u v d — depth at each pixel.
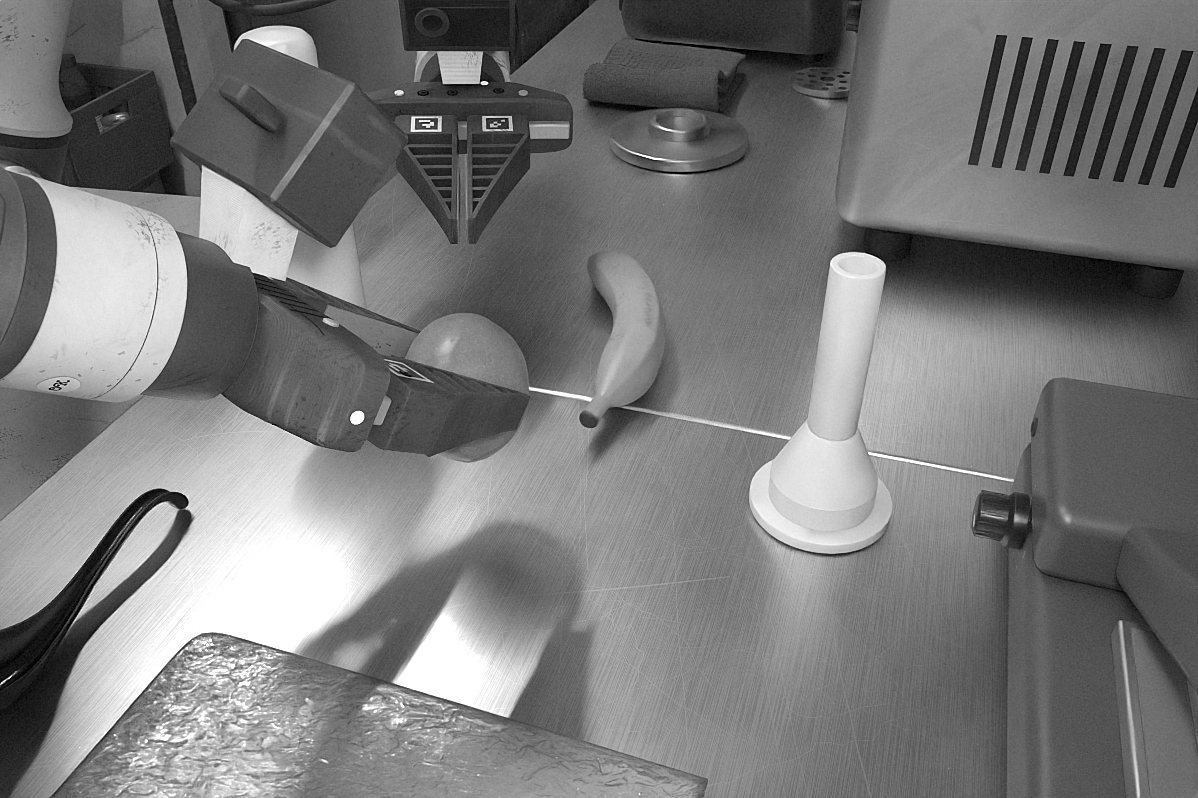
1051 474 0.404
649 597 0.464
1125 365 0.607
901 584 0.469
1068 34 0.587
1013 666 0.399
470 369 0.442
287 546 0.492
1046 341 0.628
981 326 0.643
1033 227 0.656
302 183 0.324
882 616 0.453
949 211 0.667
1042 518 0.397
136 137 2.173
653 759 0.397
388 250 0.731
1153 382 0.593
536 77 1.017
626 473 0.533
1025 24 0.591
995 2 0.589
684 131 0.844
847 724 0.409
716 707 0.416
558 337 0.637
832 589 0.467
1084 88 0.600
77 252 0.289
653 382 0.598
